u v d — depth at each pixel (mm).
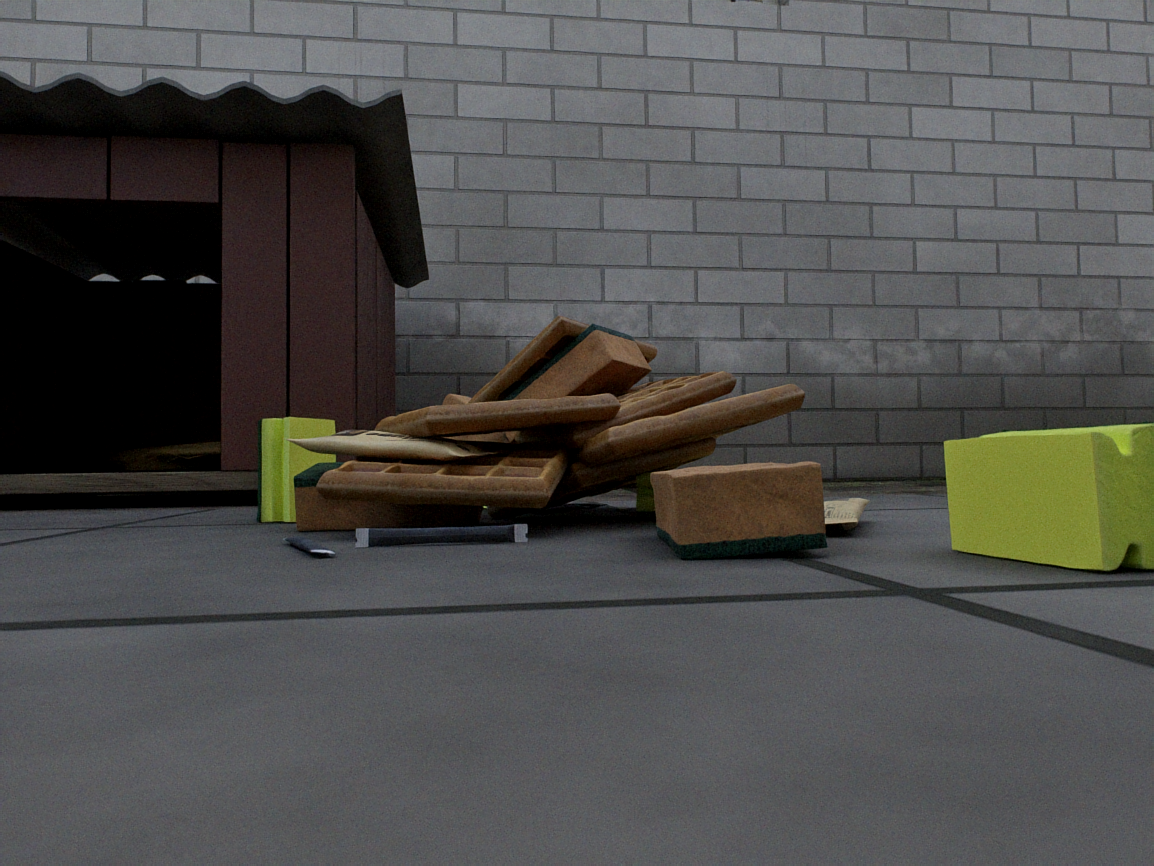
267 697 179
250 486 1223
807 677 190
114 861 105
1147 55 2450
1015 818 114
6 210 1550
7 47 2000
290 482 766
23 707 174
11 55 2000
